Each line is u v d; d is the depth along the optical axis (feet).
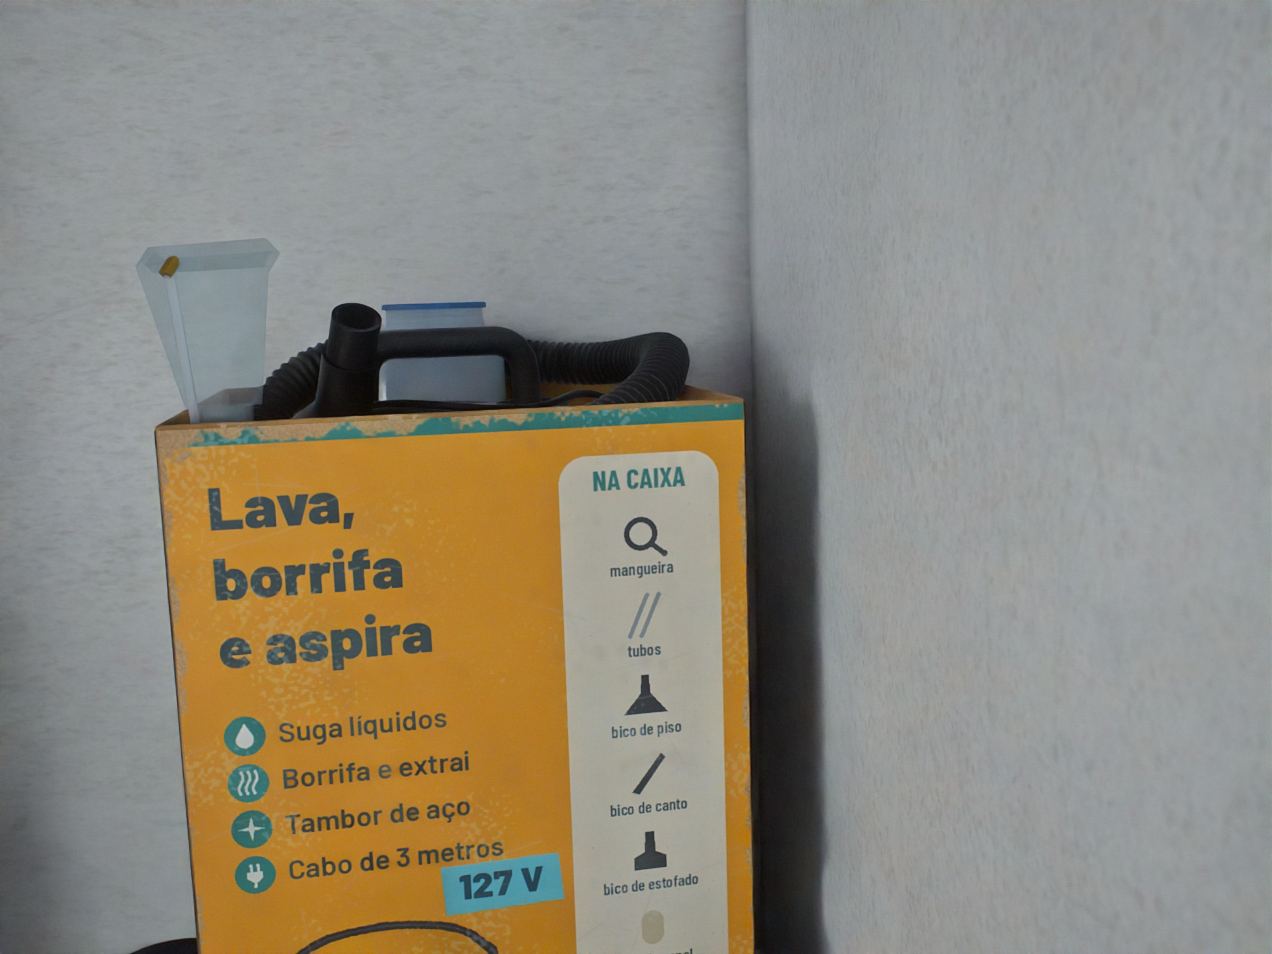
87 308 3.729
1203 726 1.205
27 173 3.665
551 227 3.784
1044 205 1.542
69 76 3.636
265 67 3.668
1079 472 1.469
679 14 3.723
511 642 2.625
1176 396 1.233
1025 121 1.593
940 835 2.081
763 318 3.626
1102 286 1.389
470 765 2.642
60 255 3.703
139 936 4.004
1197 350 1.189
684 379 3.068
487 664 2.621
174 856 3.975
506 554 2.598
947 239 1.923
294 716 2.553
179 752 3.930
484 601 2.602
